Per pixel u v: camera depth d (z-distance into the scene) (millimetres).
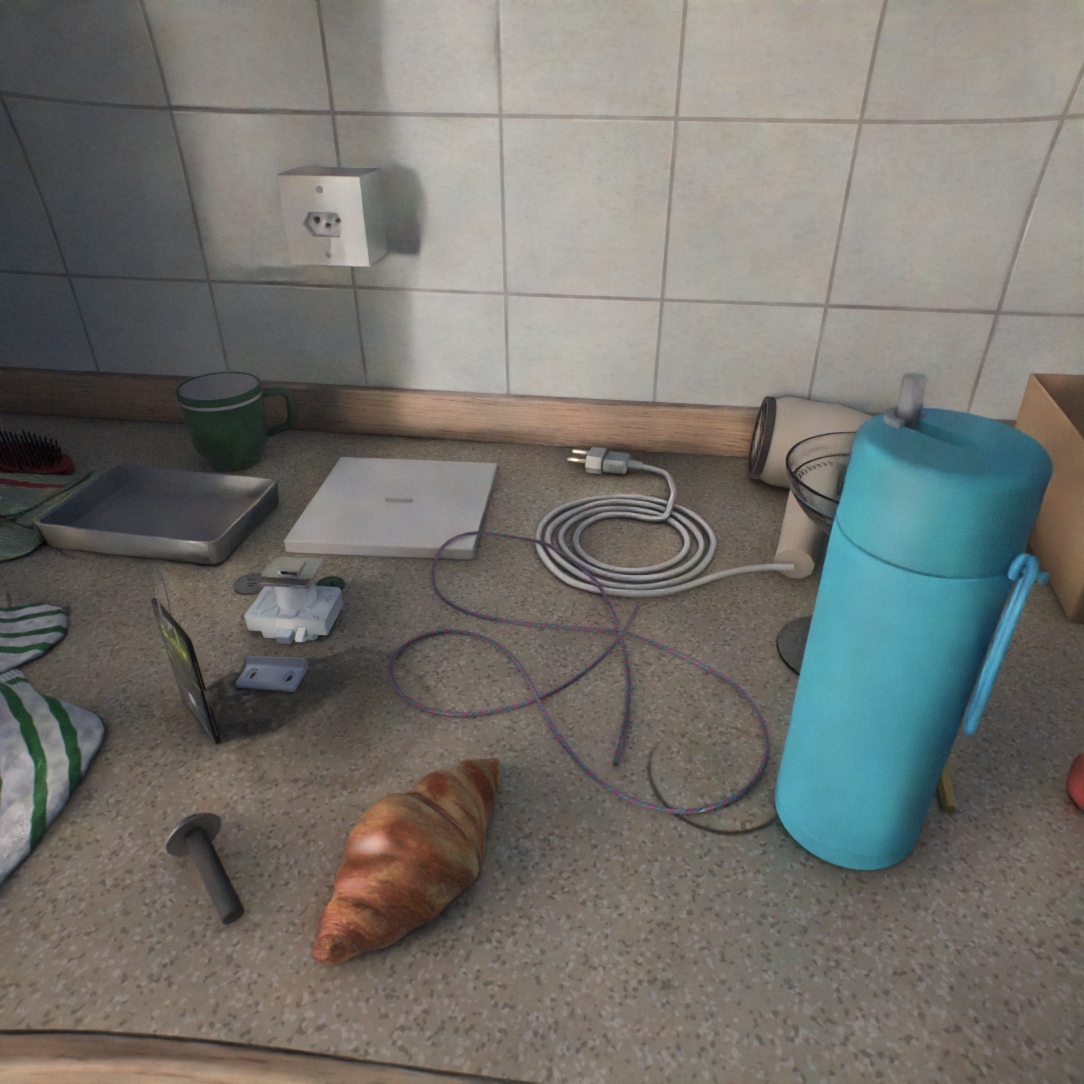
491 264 755
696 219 712
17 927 384
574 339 783
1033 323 722
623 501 723
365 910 358
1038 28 616
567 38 652
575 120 682
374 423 842
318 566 561
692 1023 346
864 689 349
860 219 695
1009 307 718
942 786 448
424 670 535
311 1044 338
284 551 658
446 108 690
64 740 462
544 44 656
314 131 713
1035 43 621
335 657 546
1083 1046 345
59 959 370
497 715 500
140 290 813
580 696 514
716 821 434
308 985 358
